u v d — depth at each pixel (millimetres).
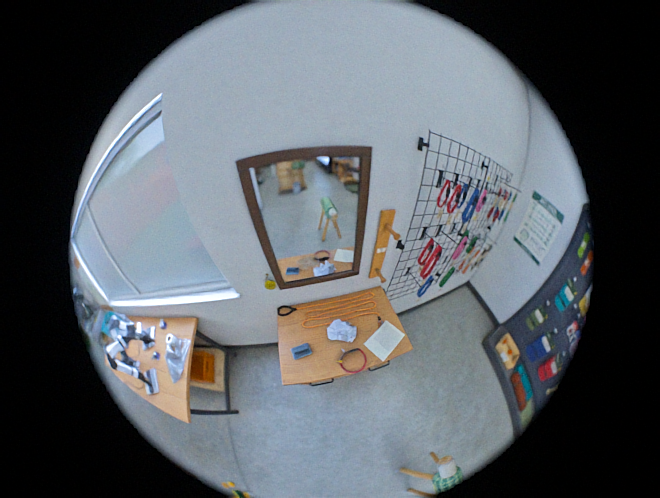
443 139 458
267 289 810
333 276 827
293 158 417
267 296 851
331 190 531
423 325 1511
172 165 296
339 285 936
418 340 1385
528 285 777
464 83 234
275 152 390
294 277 779
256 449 505
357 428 771
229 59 135
